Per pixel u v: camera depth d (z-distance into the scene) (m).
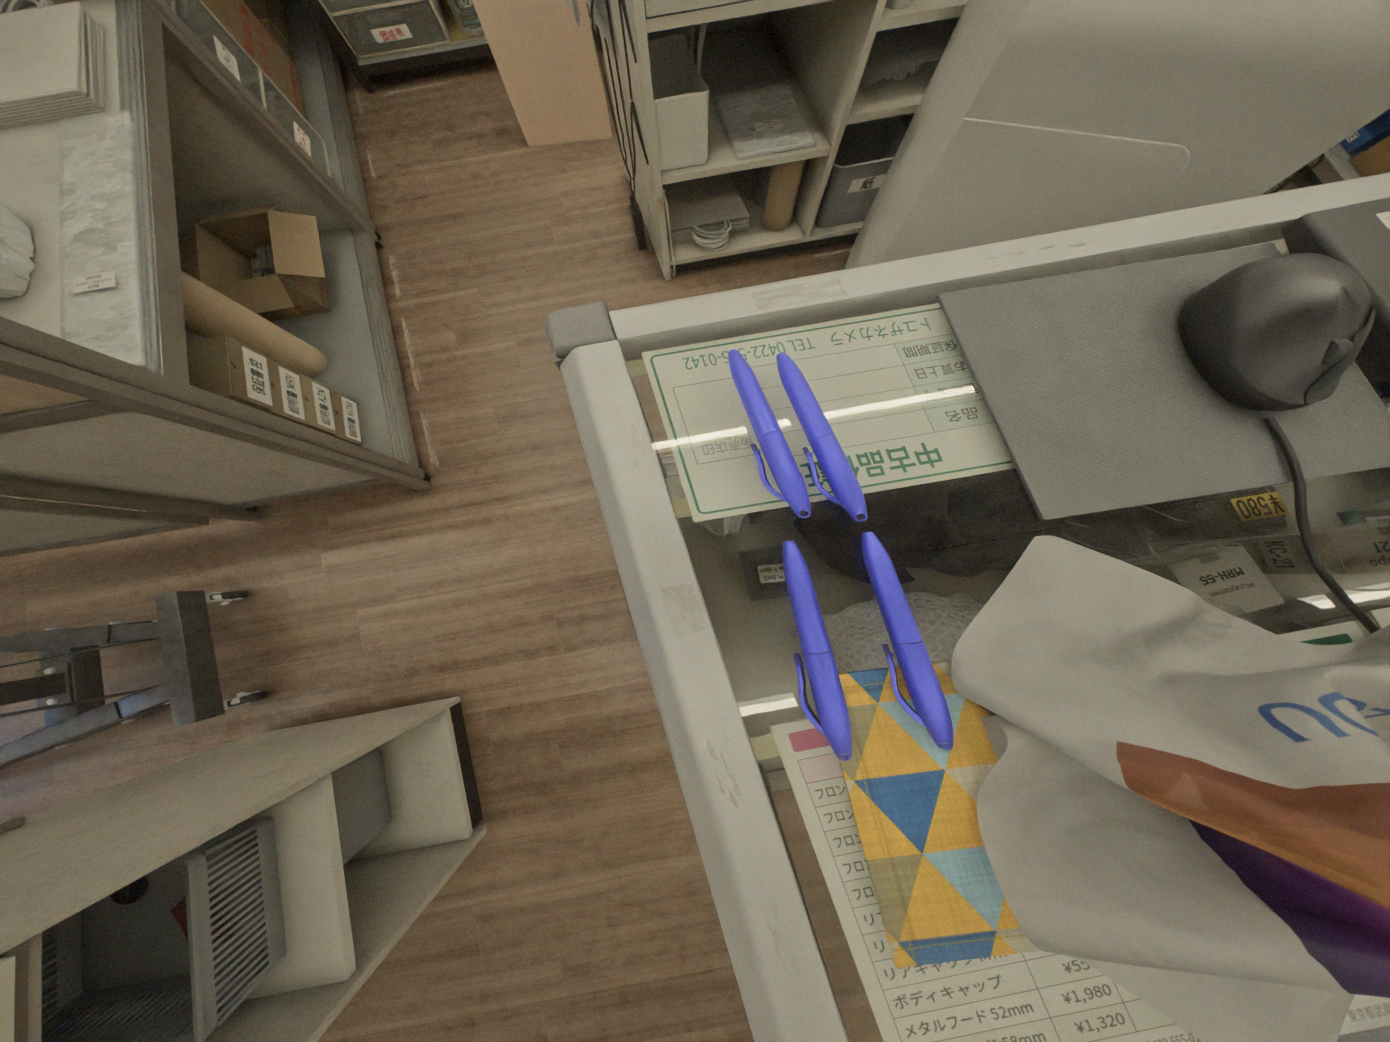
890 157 1.115
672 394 0.223
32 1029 0.360
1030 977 0.166
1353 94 0.354
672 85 0.925
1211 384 0.201
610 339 0.220
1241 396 0.193
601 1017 0.912
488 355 1.254
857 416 0.217
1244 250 0.217
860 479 0.210
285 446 0.765
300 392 0.968
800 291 0.221
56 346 0.491
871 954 0.169
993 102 0.410
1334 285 0.172
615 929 0.944
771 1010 0.159
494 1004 0.922
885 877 0.165
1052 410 0.203
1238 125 0.389
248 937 0.614
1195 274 0.215
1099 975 0.166
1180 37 0.343
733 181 1.221
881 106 0.899
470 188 1.384
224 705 0.988
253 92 1.110
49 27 0.692
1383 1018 0.160
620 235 1.328
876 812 0.170
